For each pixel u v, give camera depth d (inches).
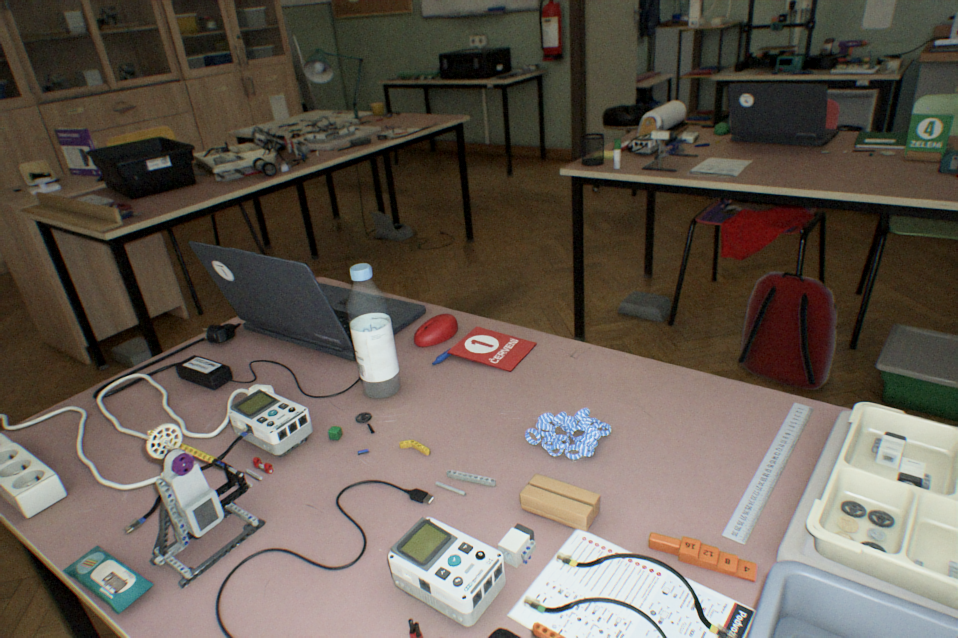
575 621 25.94
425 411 40.11
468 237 147.55
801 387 86.06
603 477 33.38
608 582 27.48
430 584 25.93
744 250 93.37
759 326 86.53
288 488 34.77
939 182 70.56
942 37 139.72
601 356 44.14
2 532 74.89
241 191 95.62
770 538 28.88
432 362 45.42
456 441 37.15
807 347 81.87
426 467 35.32
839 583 19.72
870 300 106.60
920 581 24.77
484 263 136.03
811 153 85.72
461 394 41.46
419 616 26.85
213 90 188.66
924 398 78.57
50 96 156.96
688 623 25.42
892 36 146.16
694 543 28.21
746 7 160.79
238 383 45.18
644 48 252.92
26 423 42.41
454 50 216.71
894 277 113.36
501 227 155.73
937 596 24.64
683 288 116.85
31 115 153.19
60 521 34.02
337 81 251.02
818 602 20.31
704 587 26.86
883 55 148.60
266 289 45.99
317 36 239.18
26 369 111.08
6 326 128.45
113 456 38.77
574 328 102.12
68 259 104.78
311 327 46.68
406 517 32.05
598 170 87.49
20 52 150.22
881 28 146.69
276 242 160.55
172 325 121.95
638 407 38.54
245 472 36.31
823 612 20.37
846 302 106.71
